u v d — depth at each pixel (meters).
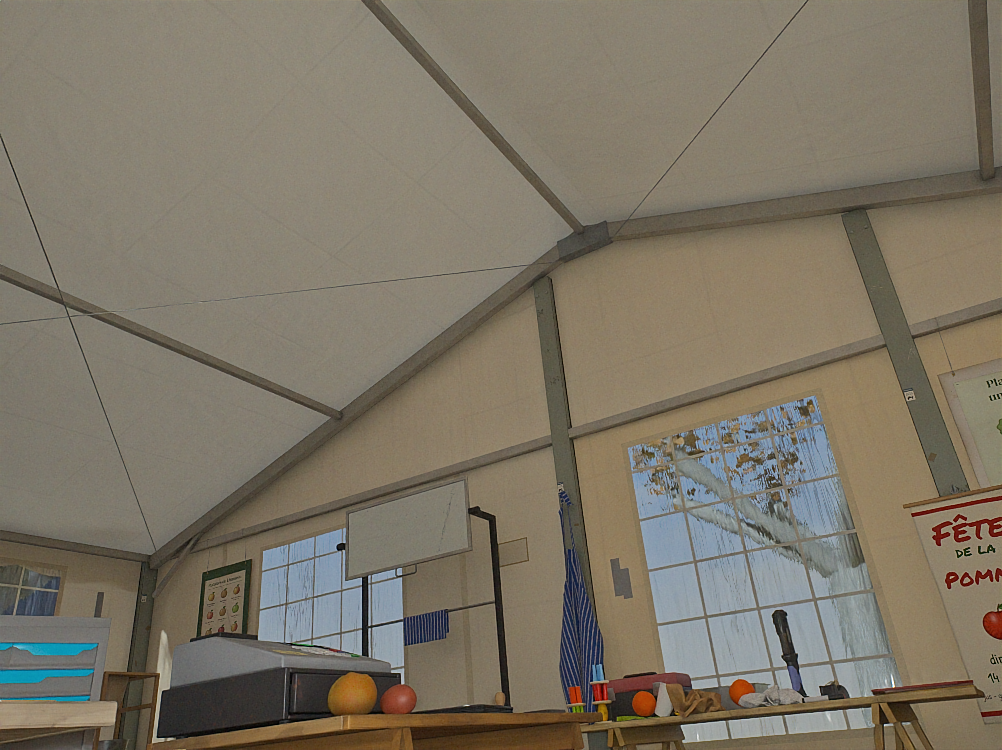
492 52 3.404
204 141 3.441
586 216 4.651
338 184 3.871
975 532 3.084
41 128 3.164
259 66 3.275
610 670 3.773
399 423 5.111
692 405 4.014
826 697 2.603
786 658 2.935
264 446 5.381
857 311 3.729
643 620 3.770
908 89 3.182
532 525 4.297
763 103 3.394
